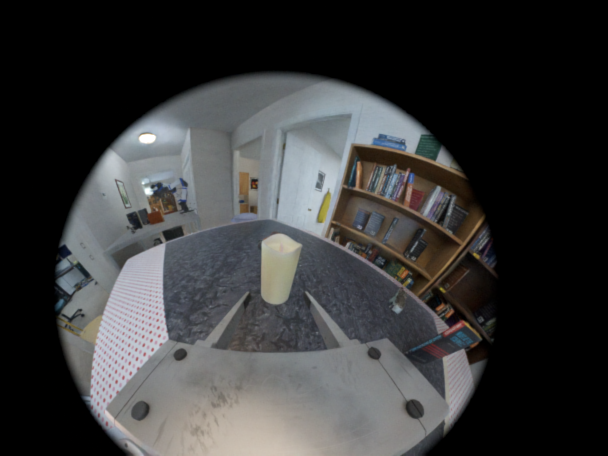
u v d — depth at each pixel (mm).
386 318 281
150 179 2122
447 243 284
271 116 536
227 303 268
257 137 831
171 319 212
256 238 568
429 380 126
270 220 908
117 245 482
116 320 161
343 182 530
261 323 243
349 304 308
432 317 301
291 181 1280
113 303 190
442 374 122
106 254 426
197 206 1690
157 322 198
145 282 278
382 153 274
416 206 349
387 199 404
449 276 318
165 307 230
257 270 371
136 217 679
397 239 600
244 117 619
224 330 80
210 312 244
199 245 480
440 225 252
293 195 1487
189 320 221
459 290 299
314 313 120
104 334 123
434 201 215
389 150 223
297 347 213
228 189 1817
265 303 282
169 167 1368
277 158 942
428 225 328
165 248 457
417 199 323
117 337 136
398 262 567
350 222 834
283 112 454
